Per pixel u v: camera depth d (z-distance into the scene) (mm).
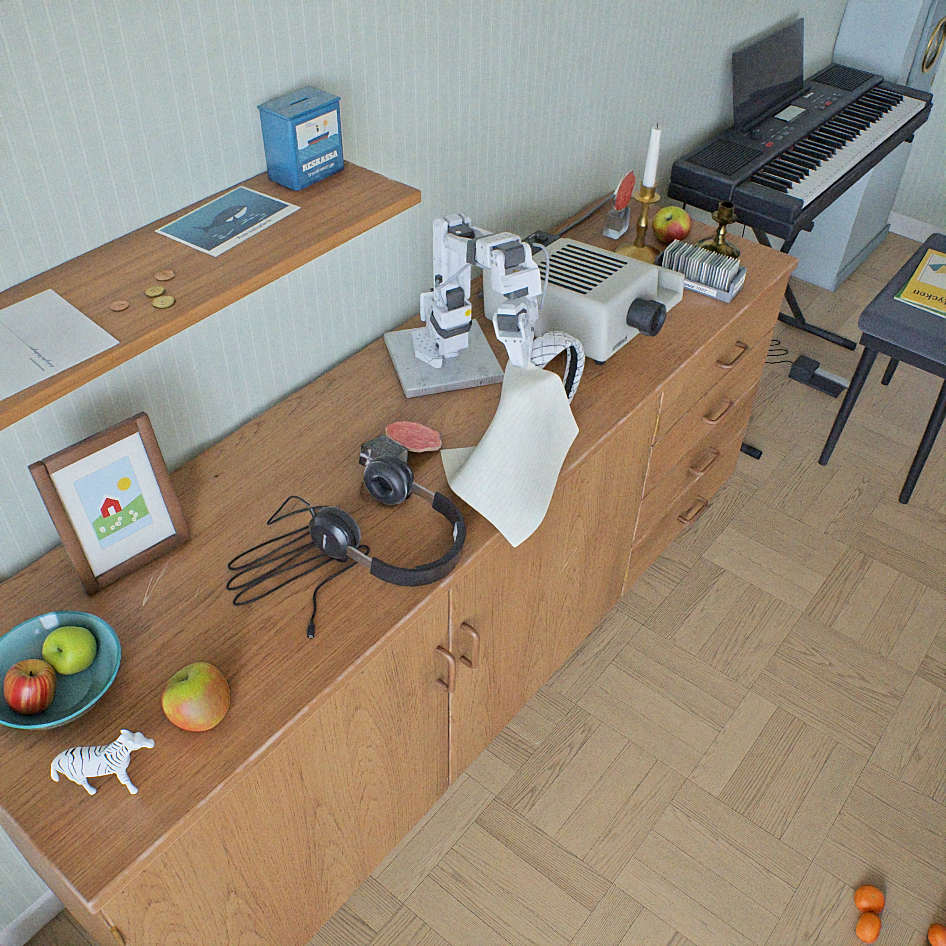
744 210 2037
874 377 2825
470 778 1835
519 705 1700
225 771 995
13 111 944
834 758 1878
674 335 1608
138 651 1106
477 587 1302
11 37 907
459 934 1614
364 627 1140
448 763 1550
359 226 1150
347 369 1519
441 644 1292
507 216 1770
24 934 1568
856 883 1688
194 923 1088
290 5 1157
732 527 2351
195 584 1183
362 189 1212
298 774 1127
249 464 1349
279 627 1137
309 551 1228
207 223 1137
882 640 2098
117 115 1040
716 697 1982
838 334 2990
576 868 1705
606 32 1751
